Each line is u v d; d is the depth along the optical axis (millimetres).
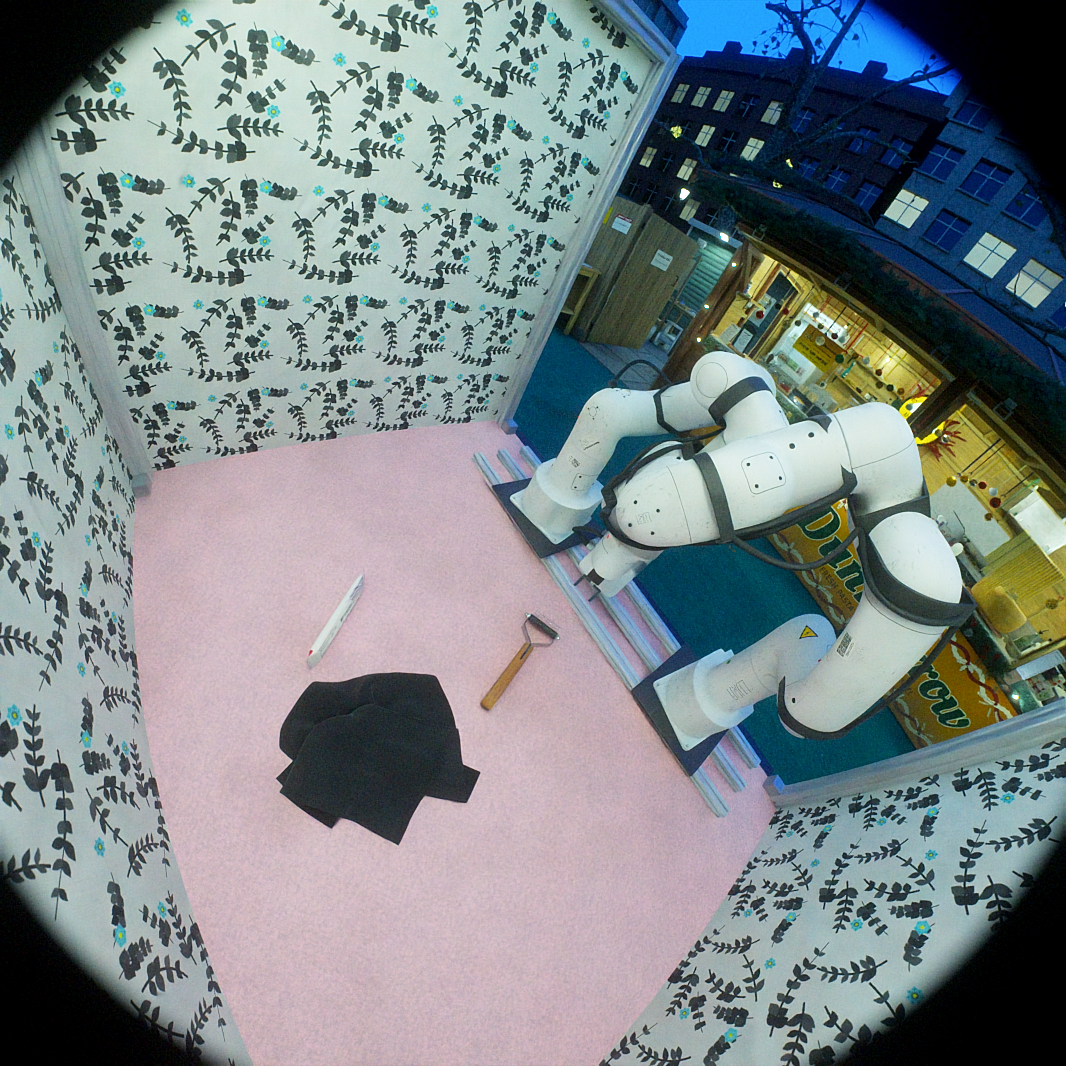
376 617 516
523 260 607
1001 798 202
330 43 223
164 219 271
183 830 252
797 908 283
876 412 238
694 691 503
